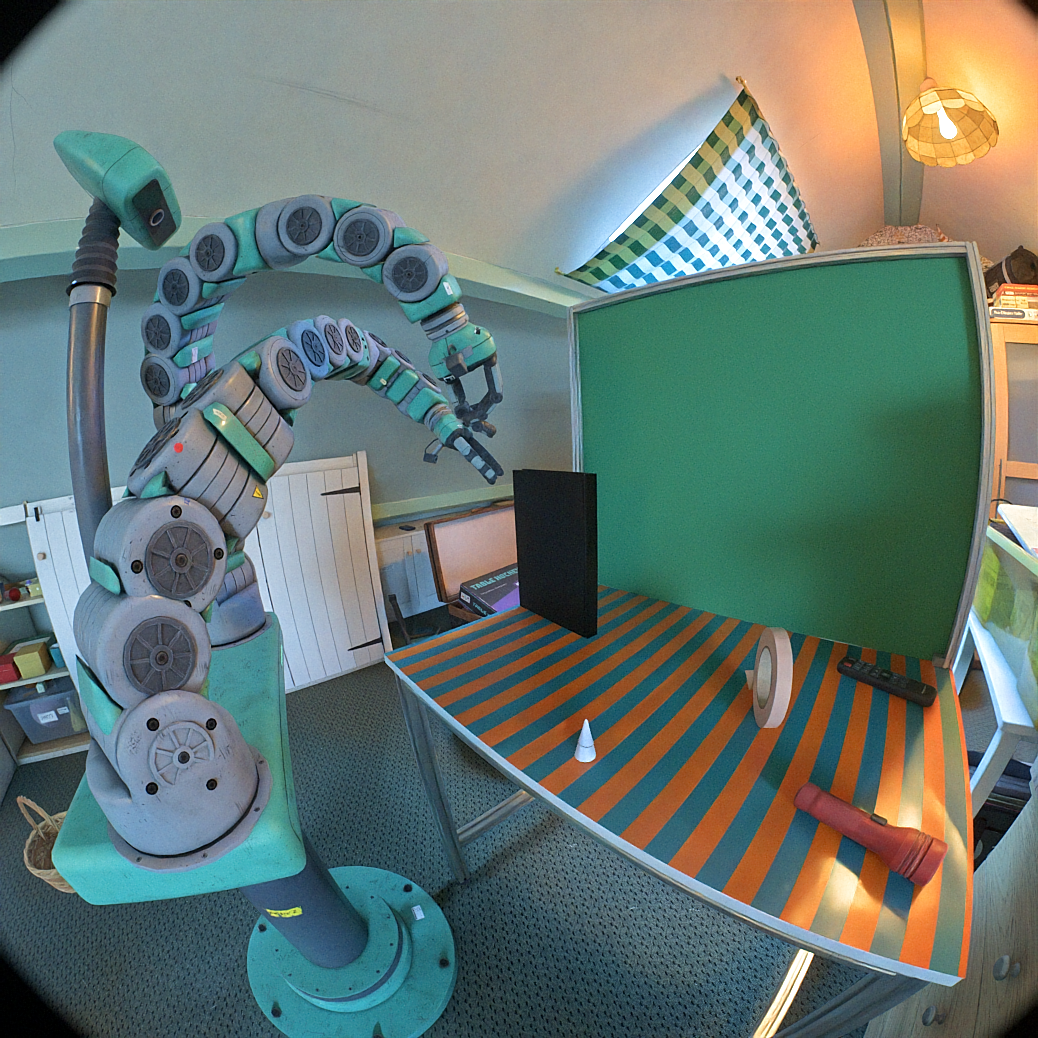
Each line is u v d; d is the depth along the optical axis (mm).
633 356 826
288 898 385
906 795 250
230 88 349
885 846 190
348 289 1001
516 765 410
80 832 131
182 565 223
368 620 1949
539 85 622
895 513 499
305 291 925
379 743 1384
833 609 594
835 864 211
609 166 925
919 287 397
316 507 1714
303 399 389
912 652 484
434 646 705
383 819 1006
